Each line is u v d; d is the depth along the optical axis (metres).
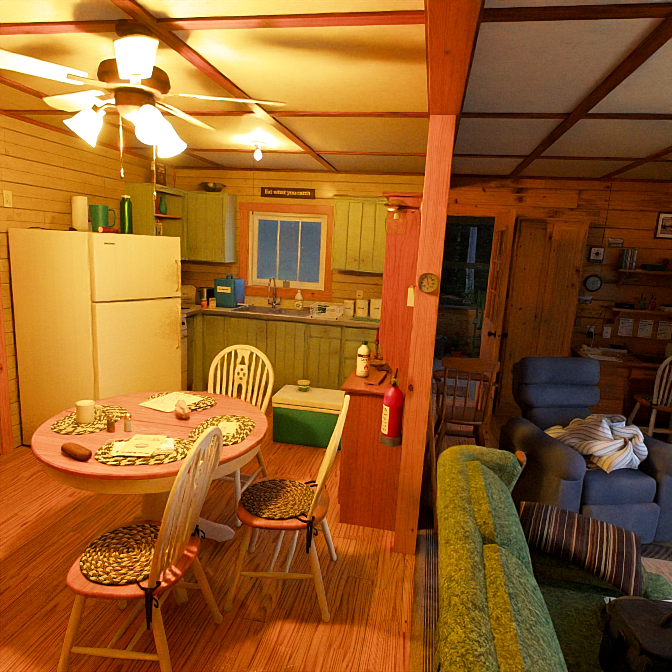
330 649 2.005
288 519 2.138
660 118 2.601
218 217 5.168
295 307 5.389
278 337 4.998
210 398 2.764
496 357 4.338
